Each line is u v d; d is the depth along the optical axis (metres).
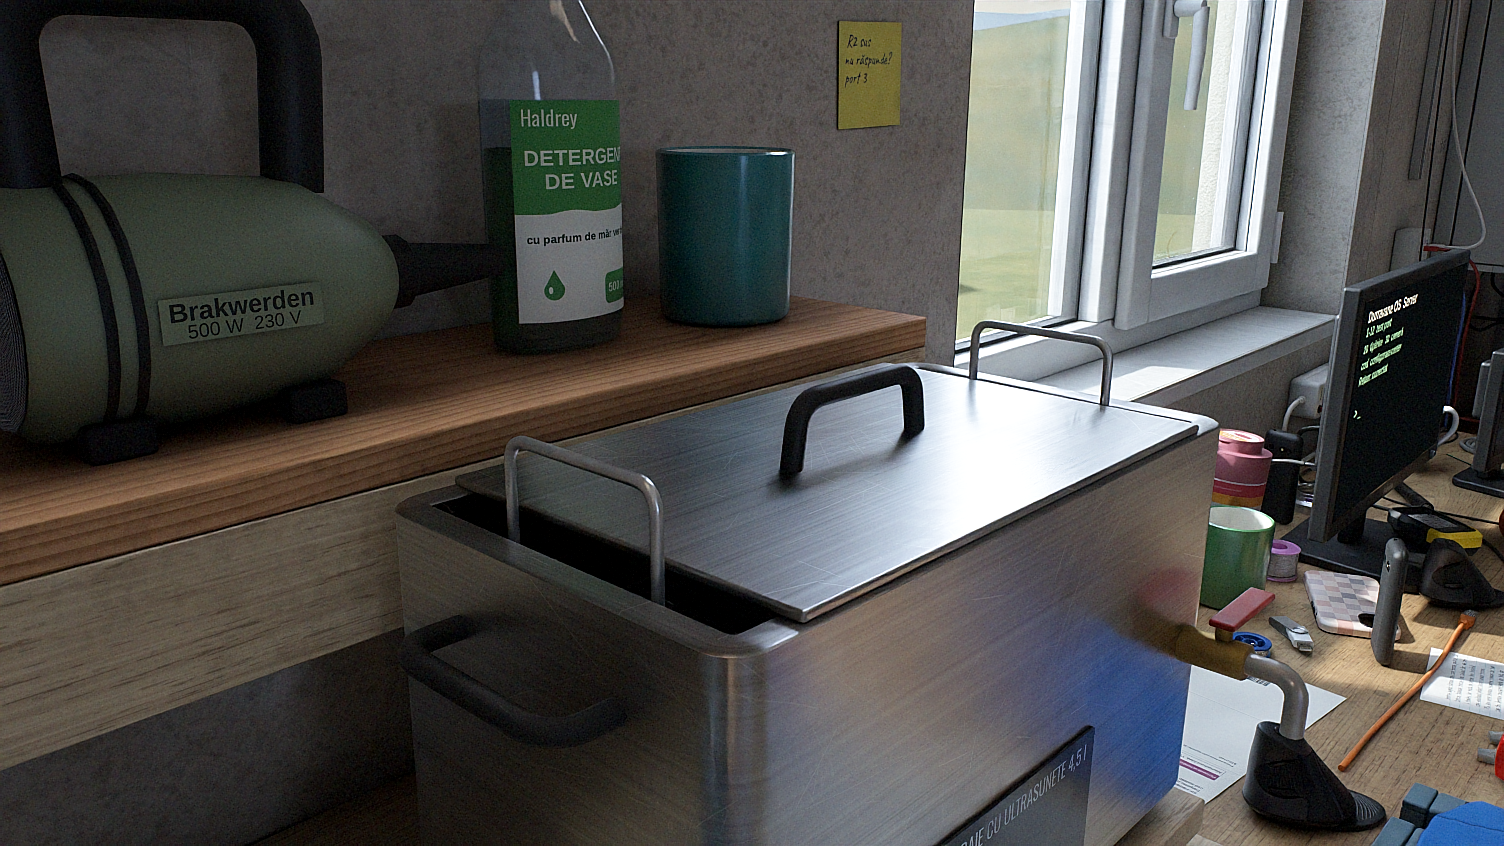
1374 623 1.172
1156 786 0.553
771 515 0.398
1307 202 1.857
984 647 0.401
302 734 0.640
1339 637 1.210
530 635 0.367
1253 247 1.827
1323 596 1.280
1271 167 1.796
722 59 0.773
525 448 0.382
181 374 0.423
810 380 0.629
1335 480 1.236
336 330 0.464
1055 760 0.458
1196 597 0.544
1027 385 0.592
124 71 0.513
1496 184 2.086
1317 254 1.861
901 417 0.518
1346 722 1.046
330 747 0.655
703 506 0.406
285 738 0.633
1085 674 0.468
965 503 0.411
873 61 0.886
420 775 0.437
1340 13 1.773
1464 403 2.651
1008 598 0.407
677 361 0.580
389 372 0.554
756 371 0.595
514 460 0.392
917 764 0.383
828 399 0.448
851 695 0.346
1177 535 0.512
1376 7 1.738
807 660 0.327
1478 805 0.870
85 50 0.501
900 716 0.369
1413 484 1.684
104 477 0.403
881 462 0.456
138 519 0.385
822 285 0.894
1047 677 0.442
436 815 0.435
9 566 0.359
